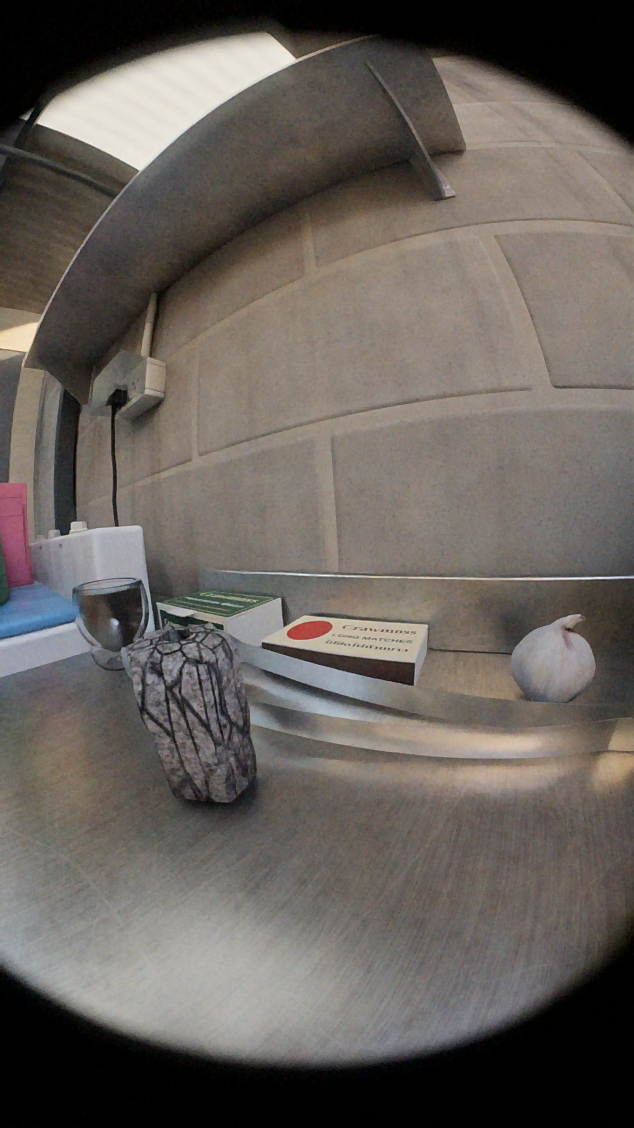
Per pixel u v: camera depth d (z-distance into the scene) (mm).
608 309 119
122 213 200
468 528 223
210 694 85
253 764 103
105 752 110
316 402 281
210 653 91
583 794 59
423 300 209
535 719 104
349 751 121
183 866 58
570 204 90
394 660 171
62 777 84
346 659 186
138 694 79
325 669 174
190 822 78
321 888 53
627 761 60
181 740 82
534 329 164
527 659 125
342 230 231
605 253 96
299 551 310
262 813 86
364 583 250
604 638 149
